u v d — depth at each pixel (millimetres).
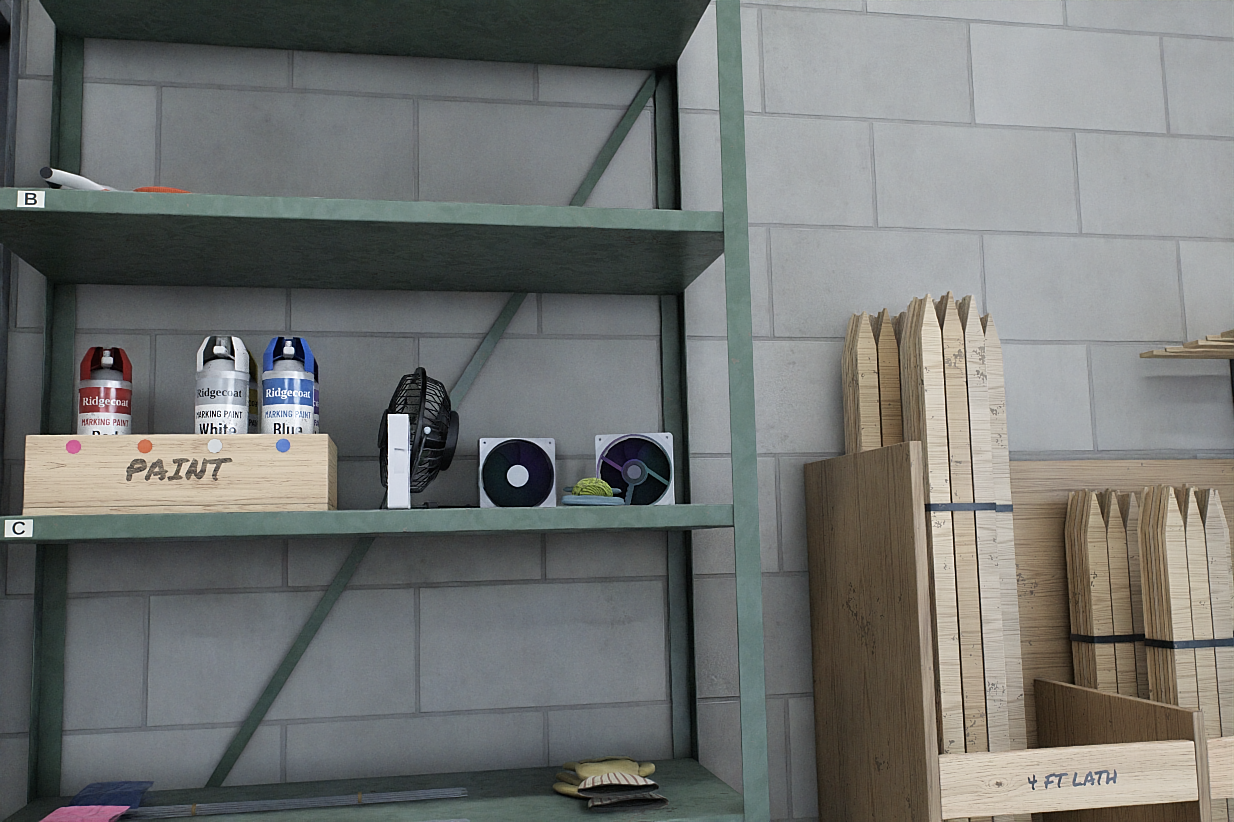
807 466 1899
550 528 1431
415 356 1819
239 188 1797
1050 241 2061
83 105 1766
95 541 1511
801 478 1918
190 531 1348
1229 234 2135
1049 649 1950
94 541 1509
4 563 1669
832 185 1992
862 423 1839
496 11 1715
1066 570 1974
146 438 1391
